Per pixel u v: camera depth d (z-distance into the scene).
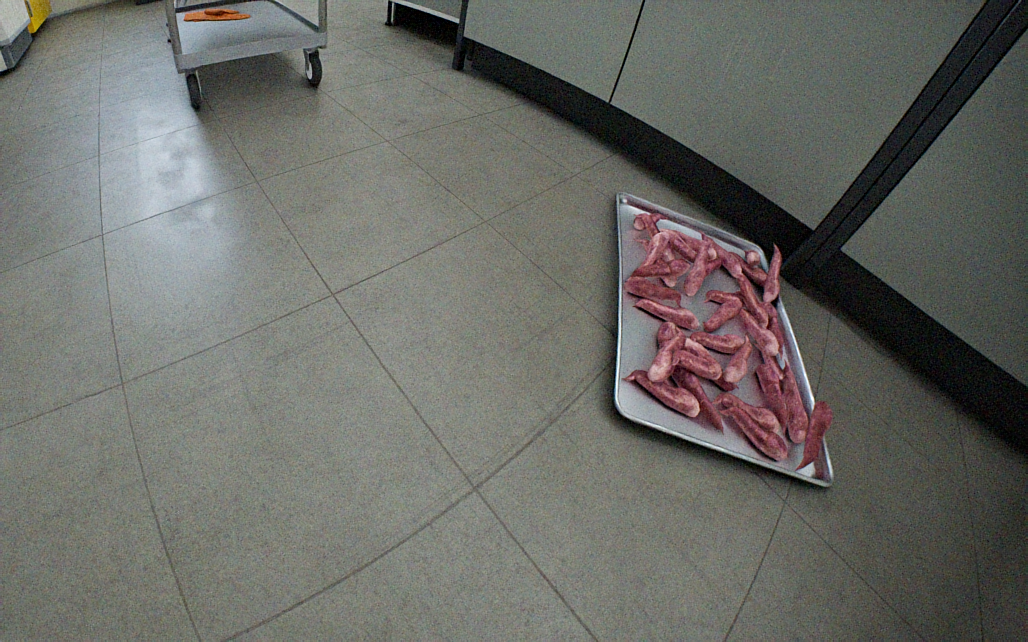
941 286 0.317
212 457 0.389
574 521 0.330
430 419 0.435
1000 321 0.242
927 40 0.277
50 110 1.092
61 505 0.319
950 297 0.305
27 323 0.498
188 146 0.896
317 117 1.010
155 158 0.856
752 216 0.672
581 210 0.746
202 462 0.383
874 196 0.401
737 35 0.552
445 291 0.588
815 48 0.432
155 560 0.295
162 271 0.600
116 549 0.296
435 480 0.379
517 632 0.252
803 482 0.302
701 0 0.588
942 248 0.312
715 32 0.589
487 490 0.367
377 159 0.862
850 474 0.290
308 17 1.896
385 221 0.707
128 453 0.379
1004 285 0.237
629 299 0.567
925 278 0.339
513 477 0.376
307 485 0.373
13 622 0.217
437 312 0.558
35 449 0.361
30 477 0.334
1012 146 0.212
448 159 0.871
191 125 0.977
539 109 1.114
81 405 0.416
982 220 0.257
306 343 0.515
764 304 0.512
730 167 0.650
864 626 0.167
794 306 0.530
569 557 0.301
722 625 0.215
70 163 0.843
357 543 0.327
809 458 0.302
